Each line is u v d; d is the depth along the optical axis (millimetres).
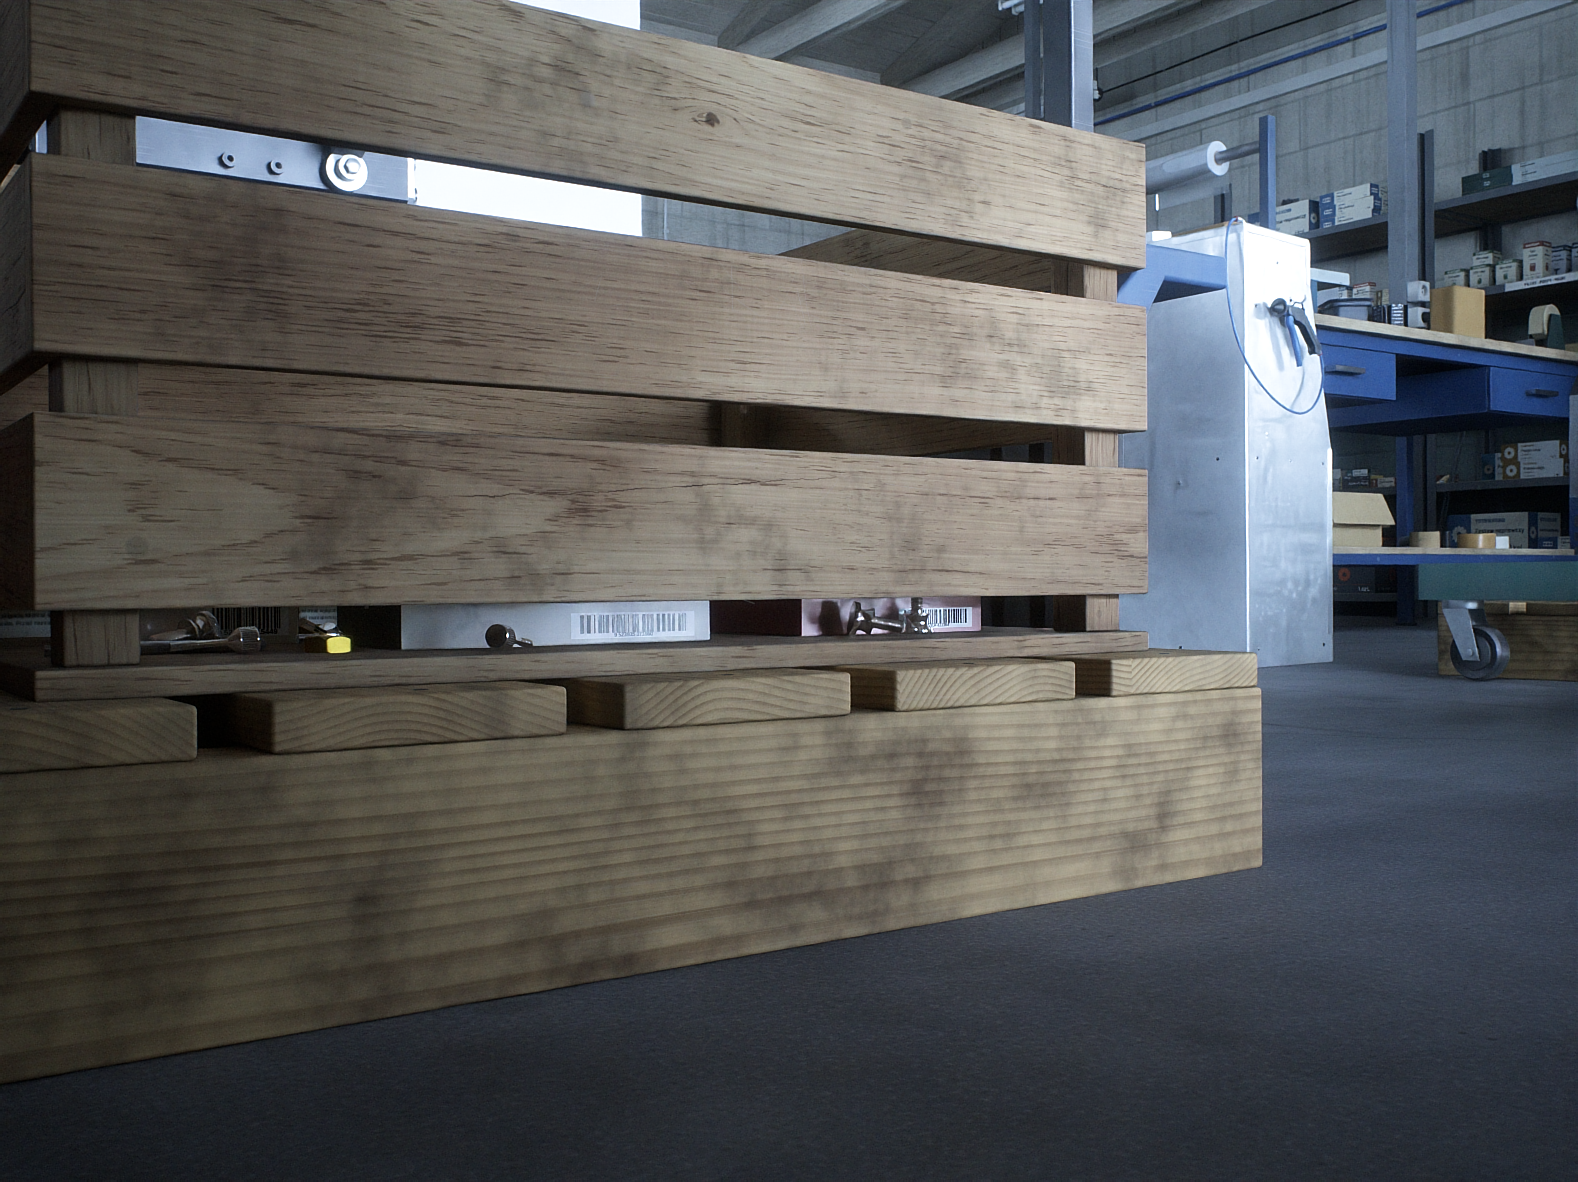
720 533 738
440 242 657
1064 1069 526
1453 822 1049
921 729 744
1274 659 2922
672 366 723
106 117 593
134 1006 540
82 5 577
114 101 584
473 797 612
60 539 572
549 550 686
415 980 598
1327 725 1744
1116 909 780
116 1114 488
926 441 1056
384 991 591
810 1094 502
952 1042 558
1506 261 6068
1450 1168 435
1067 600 908
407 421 1074
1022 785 782
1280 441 2939
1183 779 851
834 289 777
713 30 8764
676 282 724
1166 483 2990
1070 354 872
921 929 739
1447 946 697
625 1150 454
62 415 573
